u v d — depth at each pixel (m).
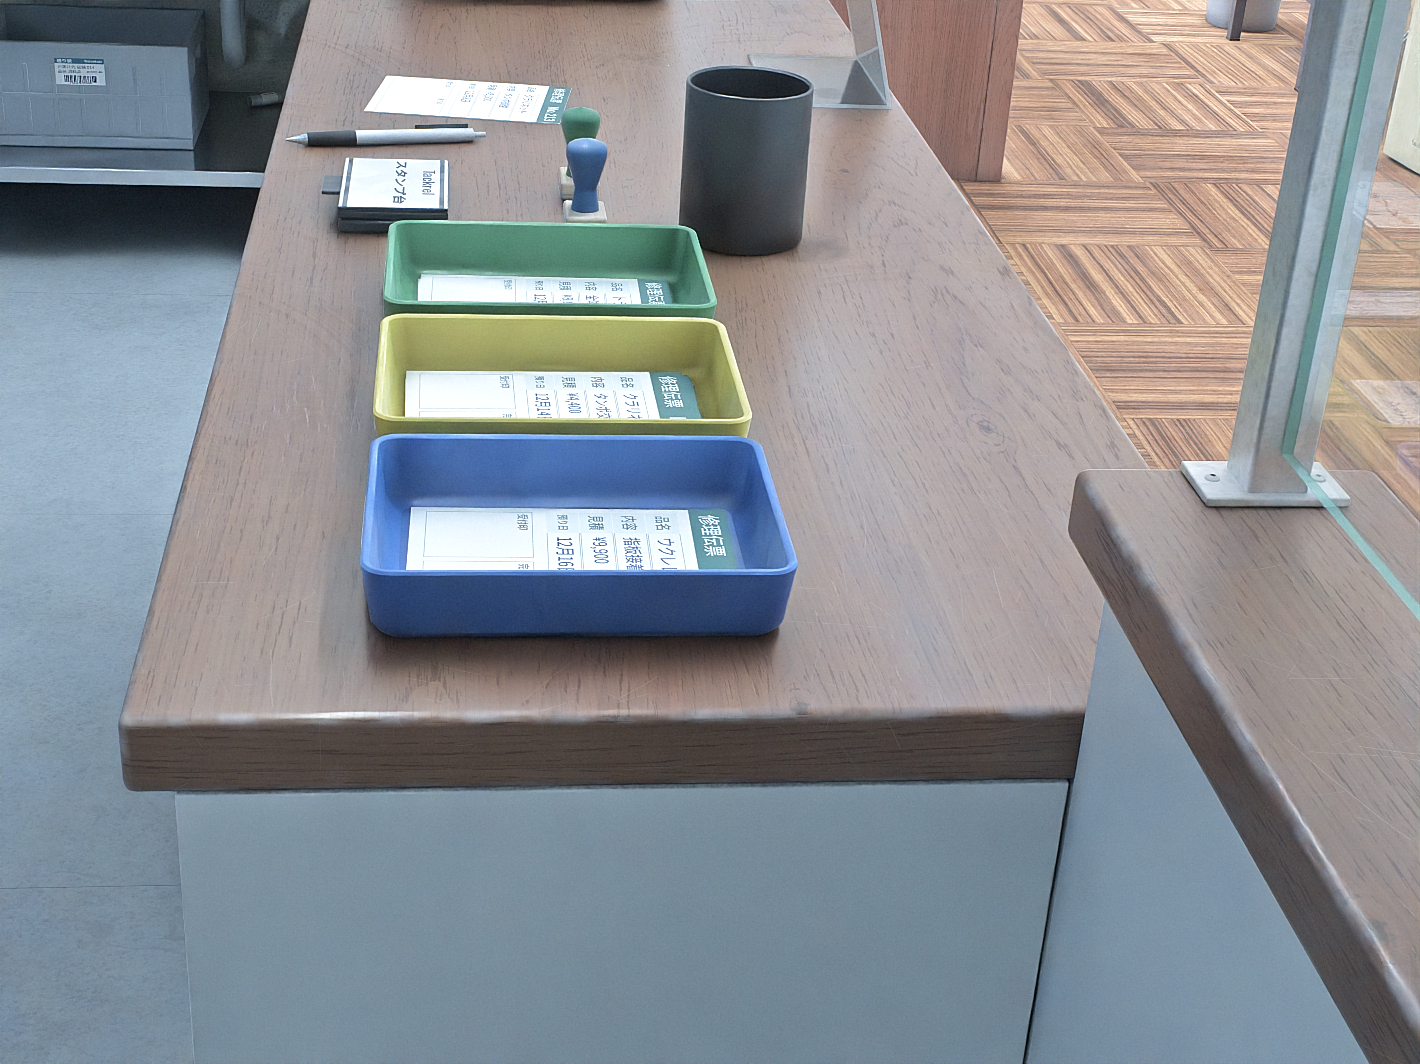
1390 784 0.594
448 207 1.340
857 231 1.345
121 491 3.102
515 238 1.217
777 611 0.859
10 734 2.508
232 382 1.071
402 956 0.849
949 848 0.854
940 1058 0.907
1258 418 0.743
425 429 0.963
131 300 3.789
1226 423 3.576
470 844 0.827
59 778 2.432
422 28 1.754
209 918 0.830
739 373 1.033
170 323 3.702
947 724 0.826
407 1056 0.874
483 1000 0.864
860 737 0.824
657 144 1.493
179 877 2.278
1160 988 0.740
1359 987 0.532
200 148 3.972
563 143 1.481
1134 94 5.521
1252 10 6.221
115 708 2.573
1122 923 0.782
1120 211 4.606
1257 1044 0.650
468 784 0.815
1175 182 4.828
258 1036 0.860
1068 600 0.912
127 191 4.334
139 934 2.187
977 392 1.117
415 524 0.930
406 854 0.826
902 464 1.029
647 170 1.436
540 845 0.831
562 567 0.902
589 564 0.906
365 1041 0.868
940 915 0.870
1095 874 0.815
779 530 0.882
